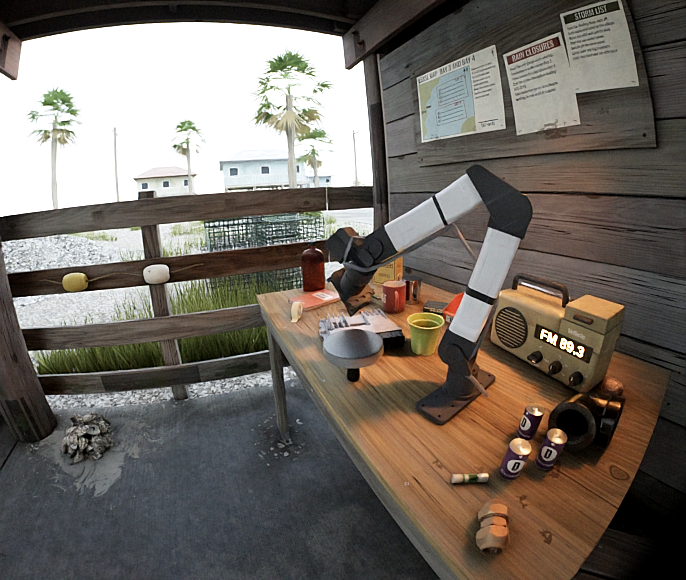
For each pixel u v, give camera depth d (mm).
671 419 255
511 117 725
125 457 1012
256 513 799
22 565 333
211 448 1143
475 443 342
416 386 522
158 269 1312
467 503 243
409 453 356
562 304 454
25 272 1139
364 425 435
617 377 350
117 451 1037
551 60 543
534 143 667
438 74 978
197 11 1260
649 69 300
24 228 1119
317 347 731
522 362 517
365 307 979
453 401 443
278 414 1218
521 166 735
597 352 330
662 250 347
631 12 285
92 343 1298
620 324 338
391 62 1251
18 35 930
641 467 285
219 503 836
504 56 687
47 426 1032
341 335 594
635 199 410
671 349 303
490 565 150
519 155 726
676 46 214
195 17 1263
